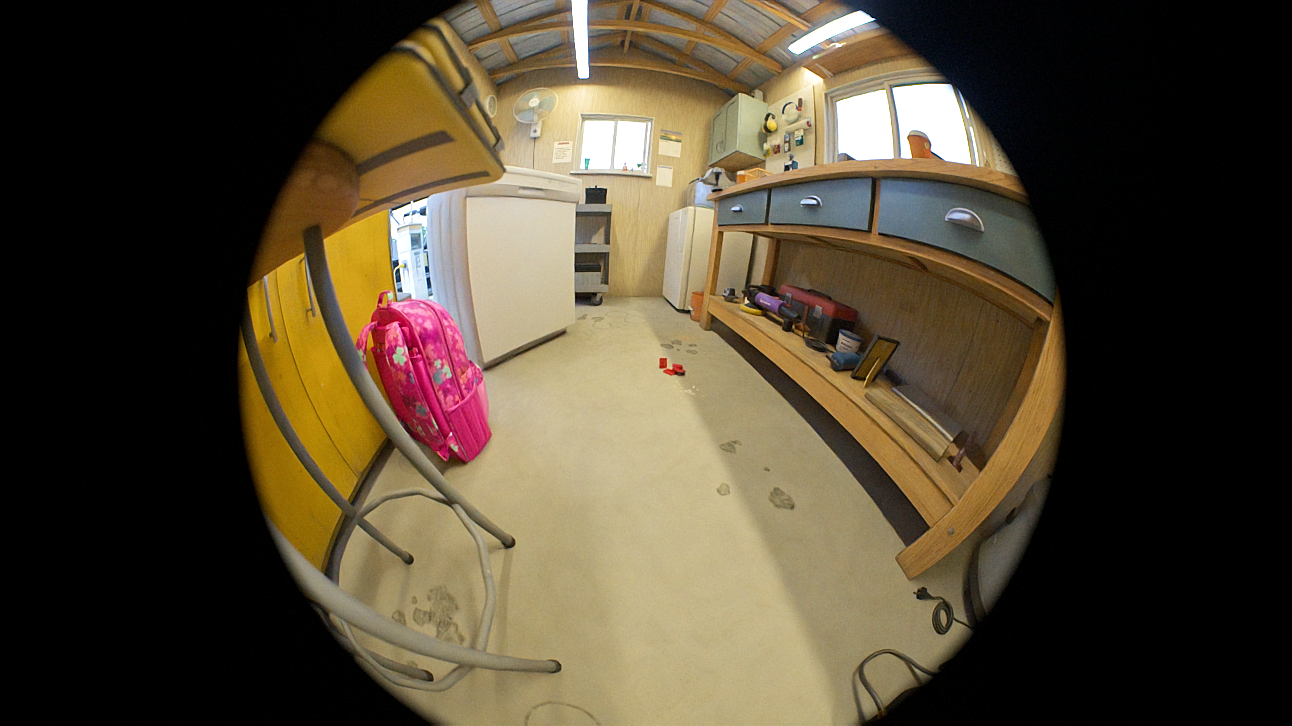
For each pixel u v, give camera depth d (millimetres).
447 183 164
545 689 143
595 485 566
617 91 1305
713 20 479
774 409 900
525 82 1037
